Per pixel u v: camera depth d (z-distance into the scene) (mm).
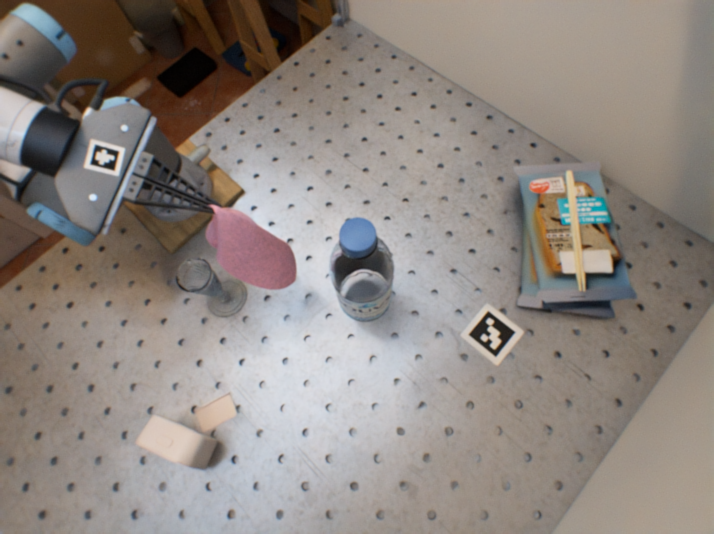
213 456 627
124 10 2082
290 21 2278
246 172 816
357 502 590
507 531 563
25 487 636
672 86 561
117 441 645
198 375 674
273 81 900
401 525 575
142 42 2144
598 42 589
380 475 600
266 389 658
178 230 763
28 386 689
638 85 592
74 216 394
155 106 2120
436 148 804
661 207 713
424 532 570
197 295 727
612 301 668
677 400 533
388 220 767
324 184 792
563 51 637
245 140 846
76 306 736
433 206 757
